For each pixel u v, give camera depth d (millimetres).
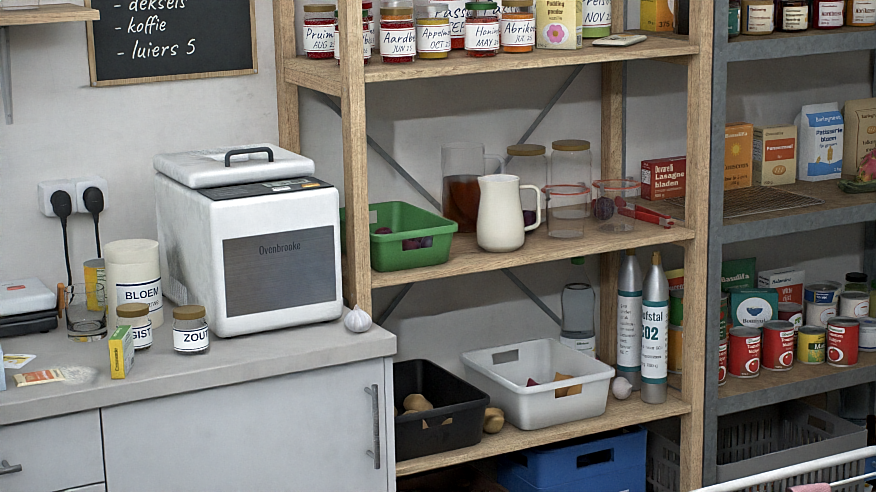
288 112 3202
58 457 2570
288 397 2755
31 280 2944
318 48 3116
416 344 3541
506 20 3152
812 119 3828
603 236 3318
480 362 3536
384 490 2896
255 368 2687
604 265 3709
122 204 3131
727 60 3299
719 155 3341
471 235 3353
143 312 2718
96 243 3055
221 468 2721
